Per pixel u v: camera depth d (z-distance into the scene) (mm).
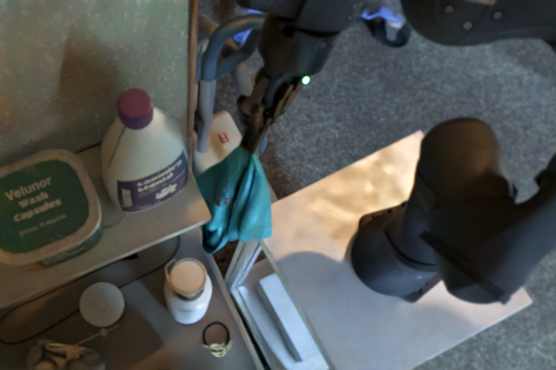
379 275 1073
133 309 1097
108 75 639
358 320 1113
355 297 1123
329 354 1098
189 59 750
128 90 549
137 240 758
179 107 786
